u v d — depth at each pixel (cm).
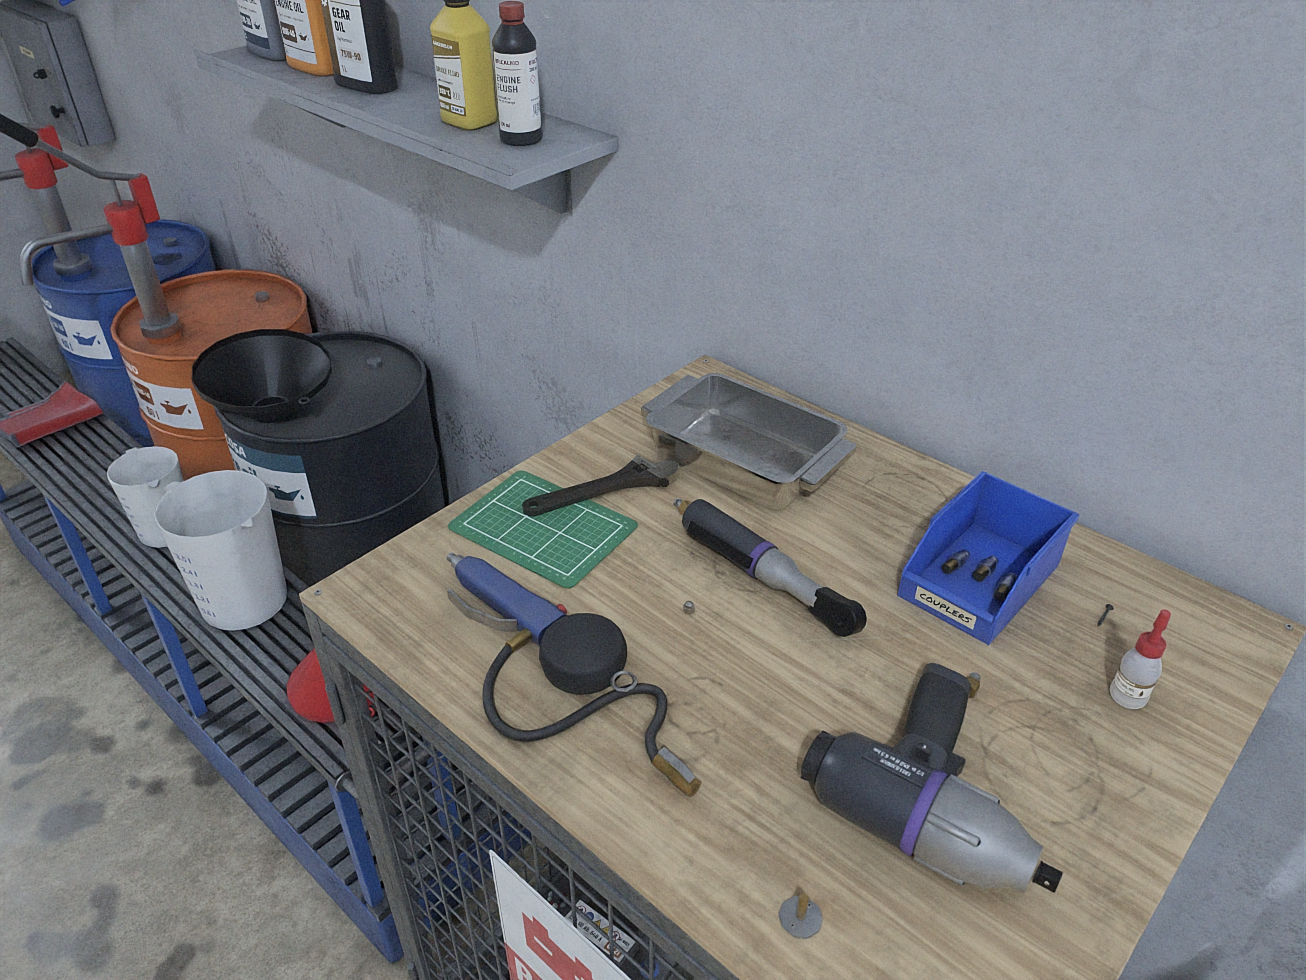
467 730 91.7
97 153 276.0
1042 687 95.8
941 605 101.8
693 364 142.4
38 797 209.2
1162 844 82.6
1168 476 106.6
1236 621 102.7
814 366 133.5
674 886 79.6
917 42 103.6
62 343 235.6
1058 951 75.5
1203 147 90.1
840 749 82.0
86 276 230.7
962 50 100.8
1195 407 101.3
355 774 123.6
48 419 214.3
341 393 192.5
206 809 207.0
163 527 162.2
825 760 82.3
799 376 136.1
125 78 240.9
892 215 114.9
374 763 118.4
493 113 141.7
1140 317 100.9
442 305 190.1
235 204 231.3
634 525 114.2
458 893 187.5
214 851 199.4
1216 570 107.8
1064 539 105.6
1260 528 102.4
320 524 189.3
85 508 195.9
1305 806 113.4
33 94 262.6
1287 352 93.1
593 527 113.9
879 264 119.2
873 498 118.5
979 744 90.5
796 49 113.6
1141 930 76.8
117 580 236.3
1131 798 86.1
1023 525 109.6
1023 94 98.7
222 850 199.6
